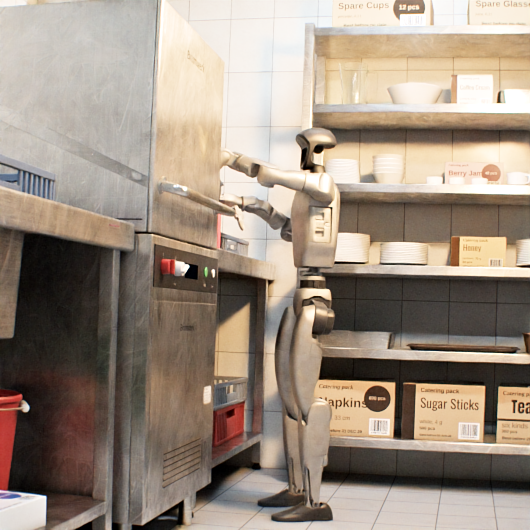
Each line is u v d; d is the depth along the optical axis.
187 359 2.710
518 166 3.967
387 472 4.009
